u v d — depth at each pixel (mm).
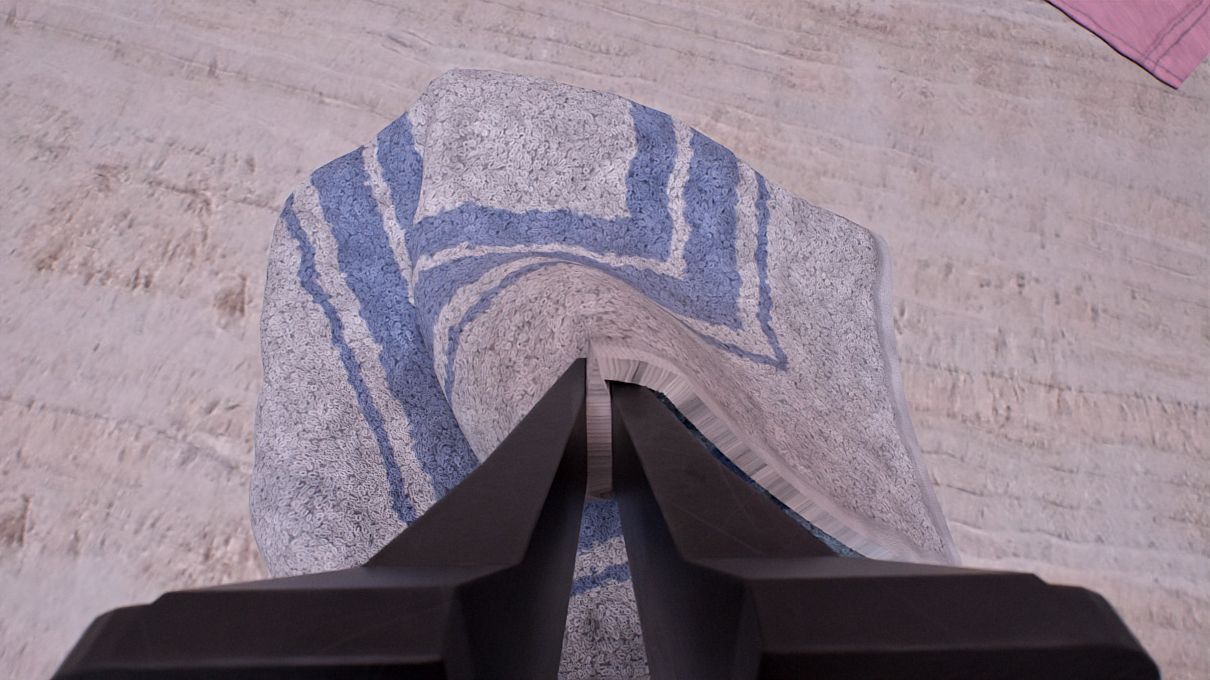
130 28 261
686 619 73
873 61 278
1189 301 252
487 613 61
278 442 195
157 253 234
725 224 207
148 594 200
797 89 272
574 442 103
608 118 197
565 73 267
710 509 81
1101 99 279
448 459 212
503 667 68
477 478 88
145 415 216
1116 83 282
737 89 270
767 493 207
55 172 241
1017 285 250
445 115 189
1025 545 221
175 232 236
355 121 255
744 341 193
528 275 155
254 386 221
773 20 282
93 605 199
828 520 144
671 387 114
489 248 181
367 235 216
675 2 282
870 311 230
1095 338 245
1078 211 262
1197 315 251
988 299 248
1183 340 247
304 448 195
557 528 93
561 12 276
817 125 267
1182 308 251
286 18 267
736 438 123
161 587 201
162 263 233
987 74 280
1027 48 285
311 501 190
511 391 143
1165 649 213
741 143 262
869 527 158
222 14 266
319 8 270
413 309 217
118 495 209
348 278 214
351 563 187
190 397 219
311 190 215
